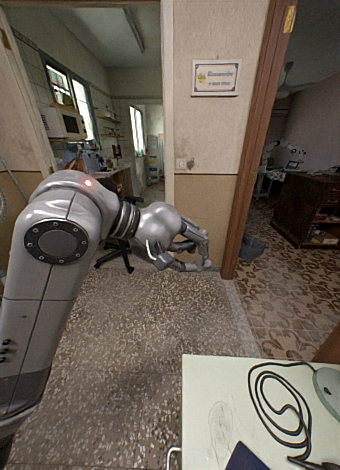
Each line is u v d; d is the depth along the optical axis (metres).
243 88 1.133
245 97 1.155
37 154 1.379
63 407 0.928
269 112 1.079
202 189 1.462
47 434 0.849
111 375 1.045
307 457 0.320
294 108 4.701
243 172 1.255
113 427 0.862
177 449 0.386
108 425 0.868
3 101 1.236
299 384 0.415
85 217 0.159
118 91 3.395
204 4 0.975
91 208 0.172
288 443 0.334
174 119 1.231
